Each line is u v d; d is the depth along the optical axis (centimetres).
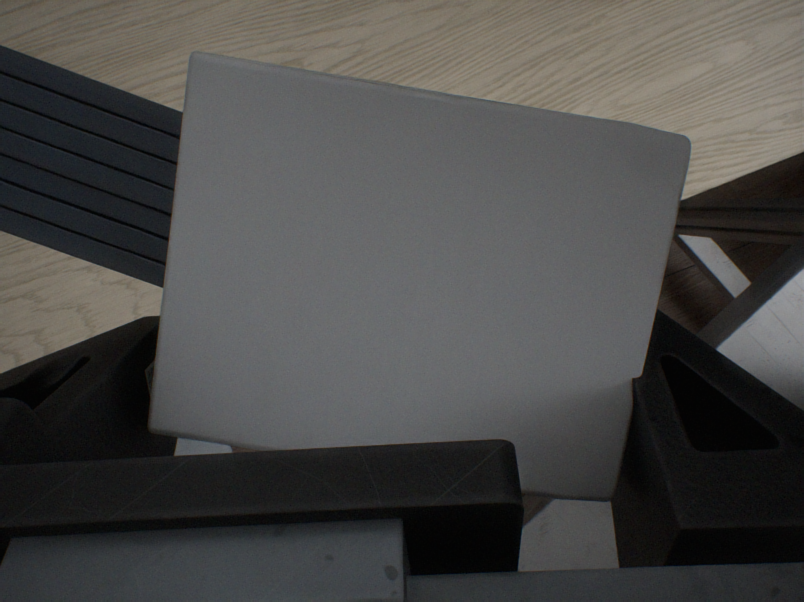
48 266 47.6
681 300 127.2
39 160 11.3
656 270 10.5
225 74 10.2
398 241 10.5
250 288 10.6
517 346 10.7
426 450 7.2
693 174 49.3
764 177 124.9
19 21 45.3
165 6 45.7
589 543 71.8
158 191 11.4
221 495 7.0
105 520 6.9
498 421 10.9
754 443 10.3
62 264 47.6
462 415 10.9
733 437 10.6
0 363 48.3
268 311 10.7
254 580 6.7
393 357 10.8
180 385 10.9
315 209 10.4
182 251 10.6
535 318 10.6
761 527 8.9
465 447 7.2
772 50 48.4
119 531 7.1
